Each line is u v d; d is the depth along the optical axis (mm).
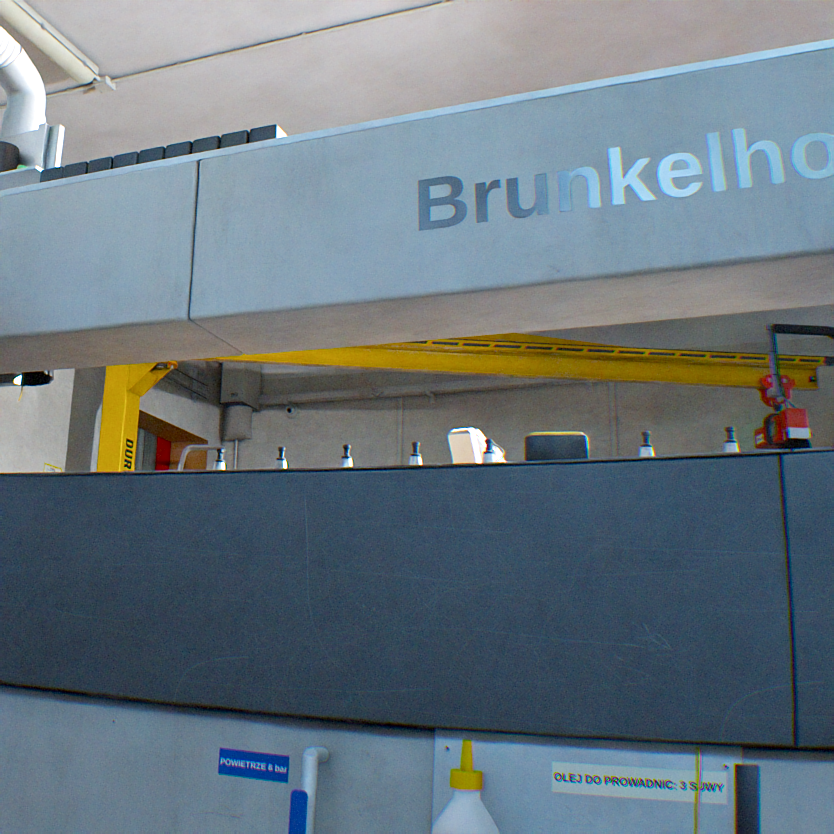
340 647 1216
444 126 1508
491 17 4473
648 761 1018
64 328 1762
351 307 1514
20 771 1411
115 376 7166
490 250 1411
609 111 1381
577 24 4441
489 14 4454
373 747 1178
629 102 1369
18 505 1532
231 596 1311
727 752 981
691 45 4470
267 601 1283
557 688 1075
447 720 1124
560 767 1061
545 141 1417
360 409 8832
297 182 1611
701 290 1325
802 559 987
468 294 1421
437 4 4409
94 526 1452
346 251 1529
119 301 1719
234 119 5549
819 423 6911
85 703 1394
